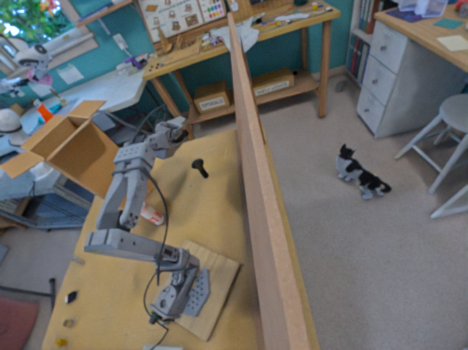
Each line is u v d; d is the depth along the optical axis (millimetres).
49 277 1511
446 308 821
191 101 2033
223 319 373
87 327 428
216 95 1724
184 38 1445
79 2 1369
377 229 1100
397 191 1190
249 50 1783
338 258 1071
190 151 691
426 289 884
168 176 648
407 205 1127
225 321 370
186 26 1439
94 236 225
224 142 671
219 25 1447
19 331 1209
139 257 277
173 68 1252
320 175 1402
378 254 1028
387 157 1340
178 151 710
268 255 128
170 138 386
